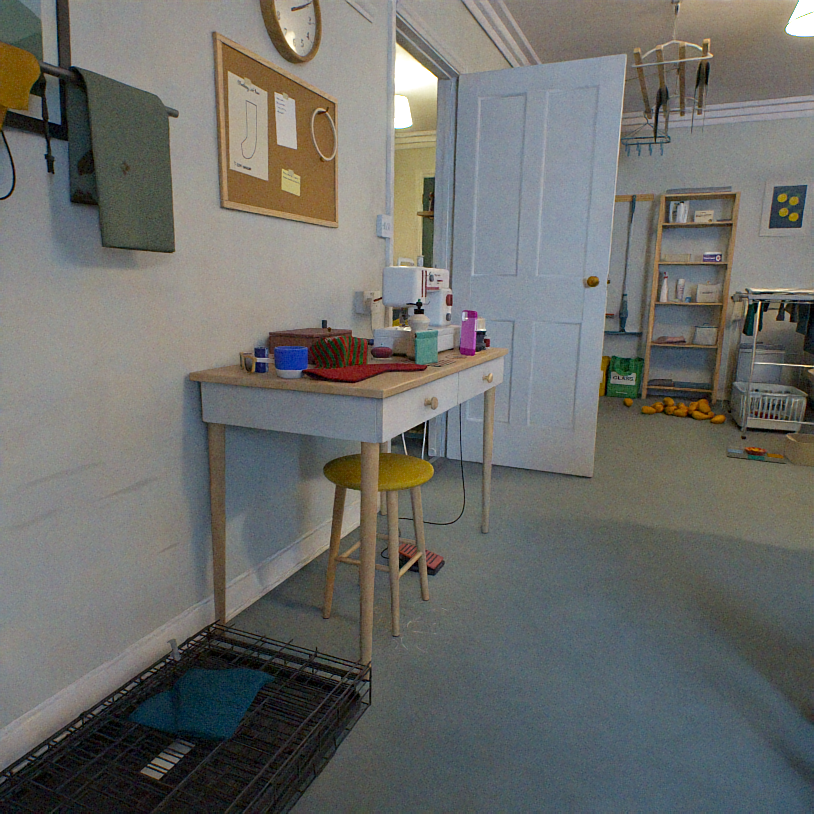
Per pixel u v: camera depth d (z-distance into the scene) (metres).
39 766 1.185
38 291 1.223
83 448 1.348
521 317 3.248
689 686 1.565
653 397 5.731
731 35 3.843
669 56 4.192
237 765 1.135
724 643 1.758
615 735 1.389
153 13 1.414
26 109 1.056
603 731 1.400
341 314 2.313
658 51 3.316
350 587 2.037
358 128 2.302
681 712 1.469
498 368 2.305
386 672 1.595
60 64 1.194
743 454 3.765
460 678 1.577
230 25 1.642
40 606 1.292
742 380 5.318
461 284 3.345
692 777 1.276
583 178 3.026
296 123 1.933
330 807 1.185
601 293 3.071
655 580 2.127
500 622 1.842
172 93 1.484
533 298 3.206
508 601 1.965
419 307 1.887
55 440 1.286
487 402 2.376
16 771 1.250
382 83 2.440
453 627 1.810
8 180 1.151
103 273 1.354
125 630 1.505
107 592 1.445
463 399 1.954
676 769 1.296
